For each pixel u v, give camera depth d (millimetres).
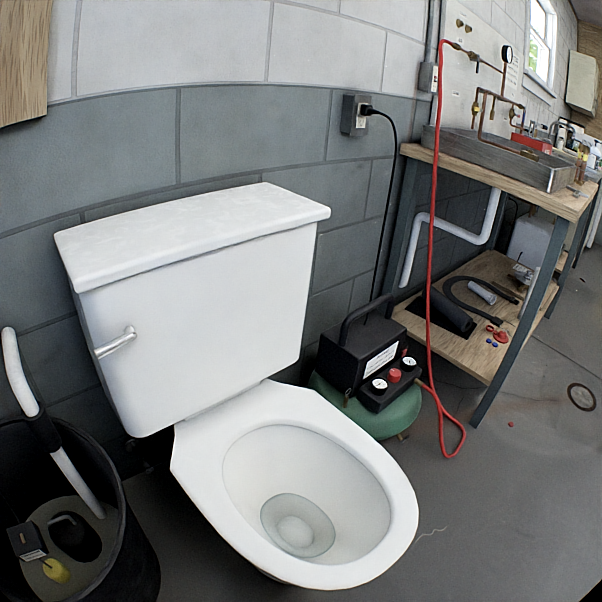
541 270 910
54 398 701
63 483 743
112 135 573
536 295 942
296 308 794
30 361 628
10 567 473
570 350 1643
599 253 3052
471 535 856
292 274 735
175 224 598
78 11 404
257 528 682
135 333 527
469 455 1128
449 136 1033
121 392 582
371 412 1059
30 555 448
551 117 2416
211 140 716
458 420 1270
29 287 577
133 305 524
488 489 998
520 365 1541
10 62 361
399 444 1180
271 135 807
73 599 338
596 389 1374
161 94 596
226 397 774
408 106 1080
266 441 799
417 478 1058
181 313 594
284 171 882
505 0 1211
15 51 357
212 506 576
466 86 1215
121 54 503
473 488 1008
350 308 1364
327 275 1182
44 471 702
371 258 1312
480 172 953
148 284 527
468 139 988
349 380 1057
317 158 933
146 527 841
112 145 582
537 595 612
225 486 684
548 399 1343
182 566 757
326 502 769
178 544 815
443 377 1471
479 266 1888
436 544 845
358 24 796
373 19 816
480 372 1181
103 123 550
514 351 1044
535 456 1092
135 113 582
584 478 960
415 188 1182
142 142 620
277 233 658
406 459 1125
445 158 1024
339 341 1038
